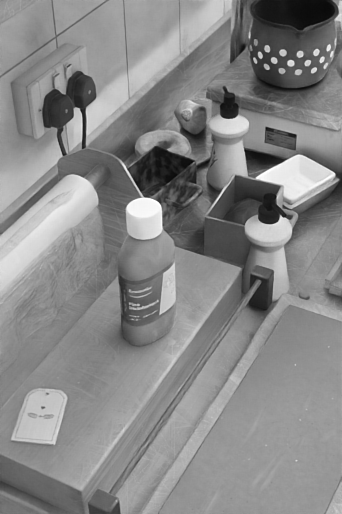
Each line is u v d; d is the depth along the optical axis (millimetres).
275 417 1023
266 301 1196
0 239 1065
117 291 1161
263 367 1084
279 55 1483
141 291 1022
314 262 1363
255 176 1568
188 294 1154
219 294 1153
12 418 998
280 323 1143
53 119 1294
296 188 1494
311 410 1030
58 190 1139
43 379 1043
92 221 1298
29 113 1283
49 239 1092
